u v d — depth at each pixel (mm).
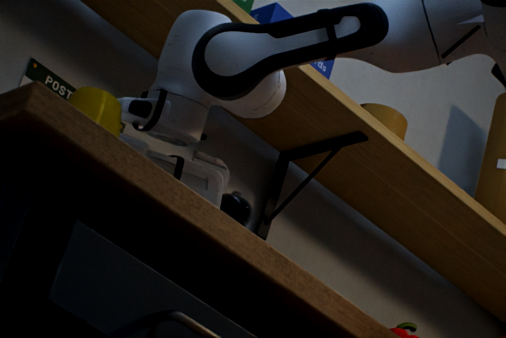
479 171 3254
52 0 2515
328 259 2870
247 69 1913
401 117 2794
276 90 2009
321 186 2894
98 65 2559
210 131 2715
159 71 2043
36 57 2470
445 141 3190
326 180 2848
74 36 2534
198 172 2044
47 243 1619
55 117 1572
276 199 2767
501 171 3030
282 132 2735
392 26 1934
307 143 2746
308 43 1918
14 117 1567
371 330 1854
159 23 2528
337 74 2987
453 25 1937
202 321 1700
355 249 2929
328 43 1915
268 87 1978
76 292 1584
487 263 2968
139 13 2517
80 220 1633
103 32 2581
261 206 2770
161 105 2001
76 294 1584
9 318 1591
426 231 2919
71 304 1577
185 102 2012
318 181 2860
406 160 2704
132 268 1644
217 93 1931
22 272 1625
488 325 3177
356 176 2804
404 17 1942
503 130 3084
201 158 2060
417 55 1955
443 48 1951
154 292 1659
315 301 1794
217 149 2719
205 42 1930
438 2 1941
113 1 2507
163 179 1662
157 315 1644
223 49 1916
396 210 2878
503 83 1939
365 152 2718
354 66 3028
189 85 2019
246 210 2104
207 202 1701
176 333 1670
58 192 1620
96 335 1608
